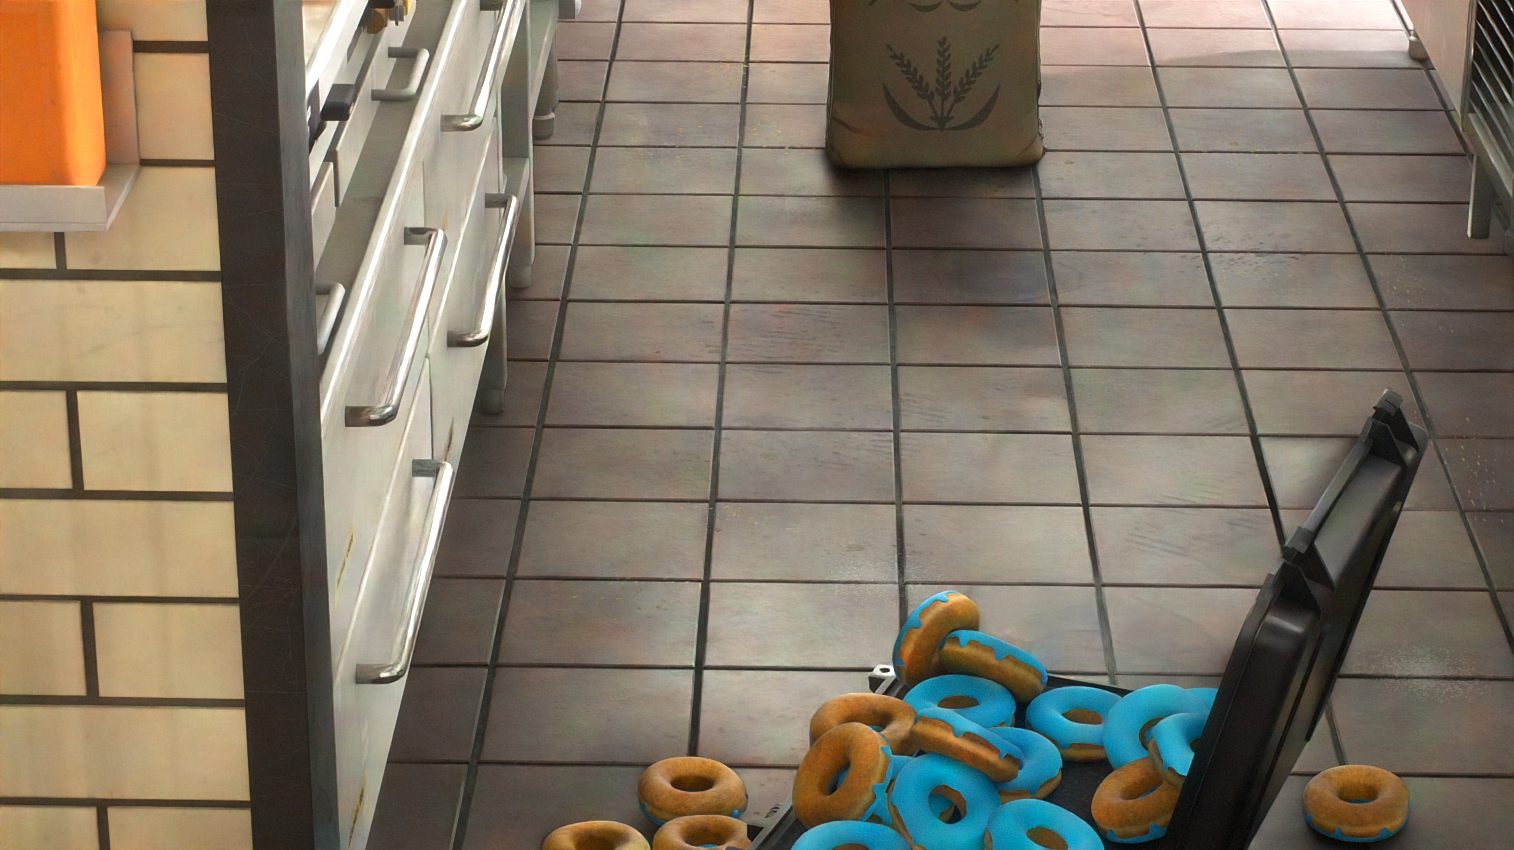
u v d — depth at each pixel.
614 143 5.010
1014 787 2.992
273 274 1.992
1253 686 2.647
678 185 4.847
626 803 3.267
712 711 3.434
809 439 4.045
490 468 3.967
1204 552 3.771
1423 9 5.011
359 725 2.823
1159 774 2.969
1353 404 4.147
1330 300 4.456
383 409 2.717
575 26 5.532
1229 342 4.335
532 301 4.441
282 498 2.044
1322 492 3.916
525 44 4.360
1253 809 2.783
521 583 3.696
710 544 3.793
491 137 3.890
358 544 2.804
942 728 2.928
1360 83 5.281
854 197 4.804
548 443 4.031
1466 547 3.786
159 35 1.943
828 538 3.801
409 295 3.132
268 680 2.088
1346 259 4.592
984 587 3.690
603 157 4.954
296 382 2.034
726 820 3.164
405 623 2.868
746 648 3.558
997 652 3.117
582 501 3.894
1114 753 3.030
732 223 4.719
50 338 2.012
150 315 2.006
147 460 2.038
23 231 1.989
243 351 2.010
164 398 2.024
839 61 4.870
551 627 3.601
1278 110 5.160
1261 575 3.720
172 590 2.069
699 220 4.718
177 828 2.128
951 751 2.923
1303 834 3.220
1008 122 4.887
